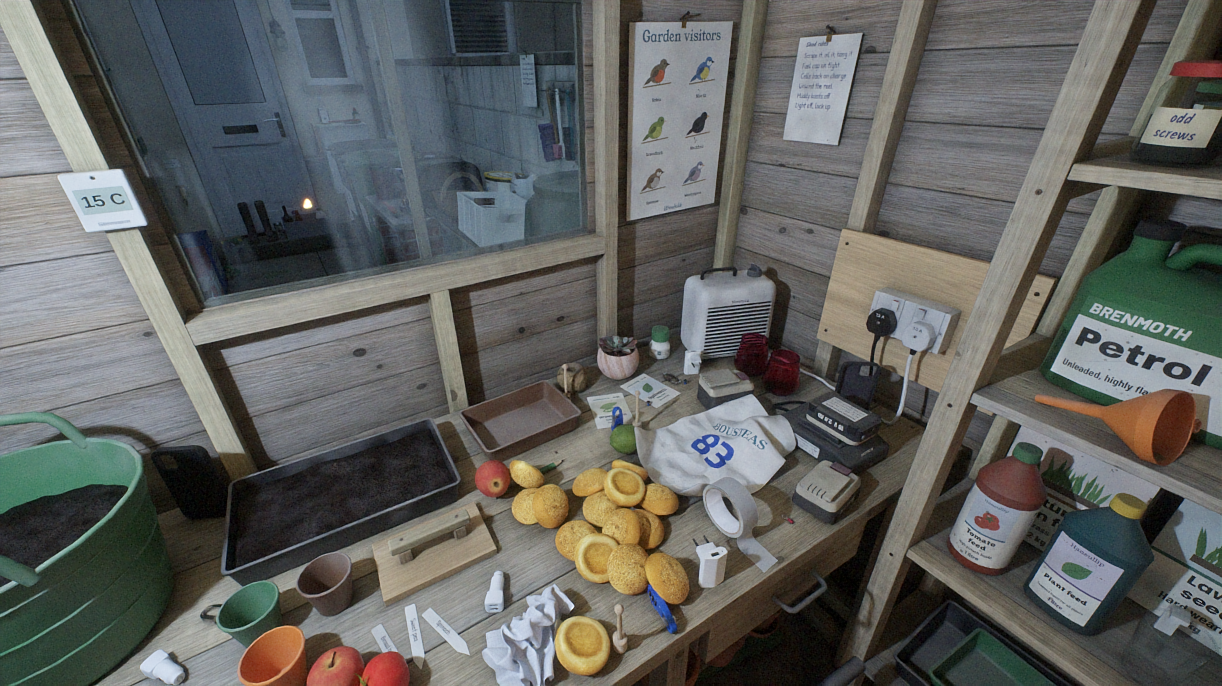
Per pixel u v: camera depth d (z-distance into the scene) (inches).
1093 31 21.90
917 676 40.33
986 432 41.74
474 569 32.77
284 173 195.64
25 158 28.54
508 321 48.73
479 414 45.38
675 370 52.87
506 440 43.61
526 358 51.70
